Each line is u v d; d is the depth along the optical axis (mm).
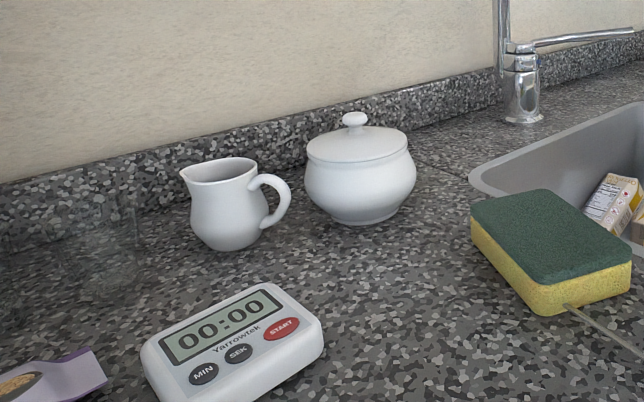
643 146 680
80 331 280
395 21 570
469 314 280
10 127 359
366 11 542
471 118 636
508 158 497
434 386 233
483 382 234
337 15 519
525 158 512
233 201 342
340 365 248
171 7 414
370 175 360
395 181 369
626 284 289
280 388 236
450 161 500
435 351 254
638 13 943
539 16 745
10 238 359
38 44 361
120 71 398
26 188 360
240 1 451
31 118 366
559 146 551
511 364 244
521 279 285
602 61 861
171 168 424
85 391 228
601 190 605
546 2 750
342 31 526
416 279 314
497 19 598
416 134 585
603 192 602
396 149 371
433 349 256
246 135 463
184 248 362
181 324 254
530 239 301
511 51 585
